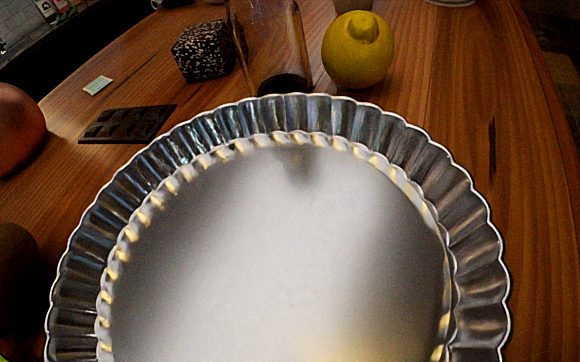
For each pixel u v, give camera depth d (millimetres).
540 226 150
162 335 157
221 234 193
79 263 181
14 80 1084
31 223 249
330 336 141
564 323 116
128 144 289
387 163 202
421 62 273
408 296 144
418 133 178
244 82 312
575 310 118
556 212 152
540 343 115
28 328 176
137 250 199
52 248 221
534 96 215
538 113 203
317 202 193
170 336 156
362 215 180
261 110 237
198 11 544
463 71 253
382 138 203
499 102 219
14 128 288
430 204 175
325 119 227
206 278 175
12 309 151
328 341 139
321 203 192
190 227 202
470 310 124
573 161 169
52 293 157
